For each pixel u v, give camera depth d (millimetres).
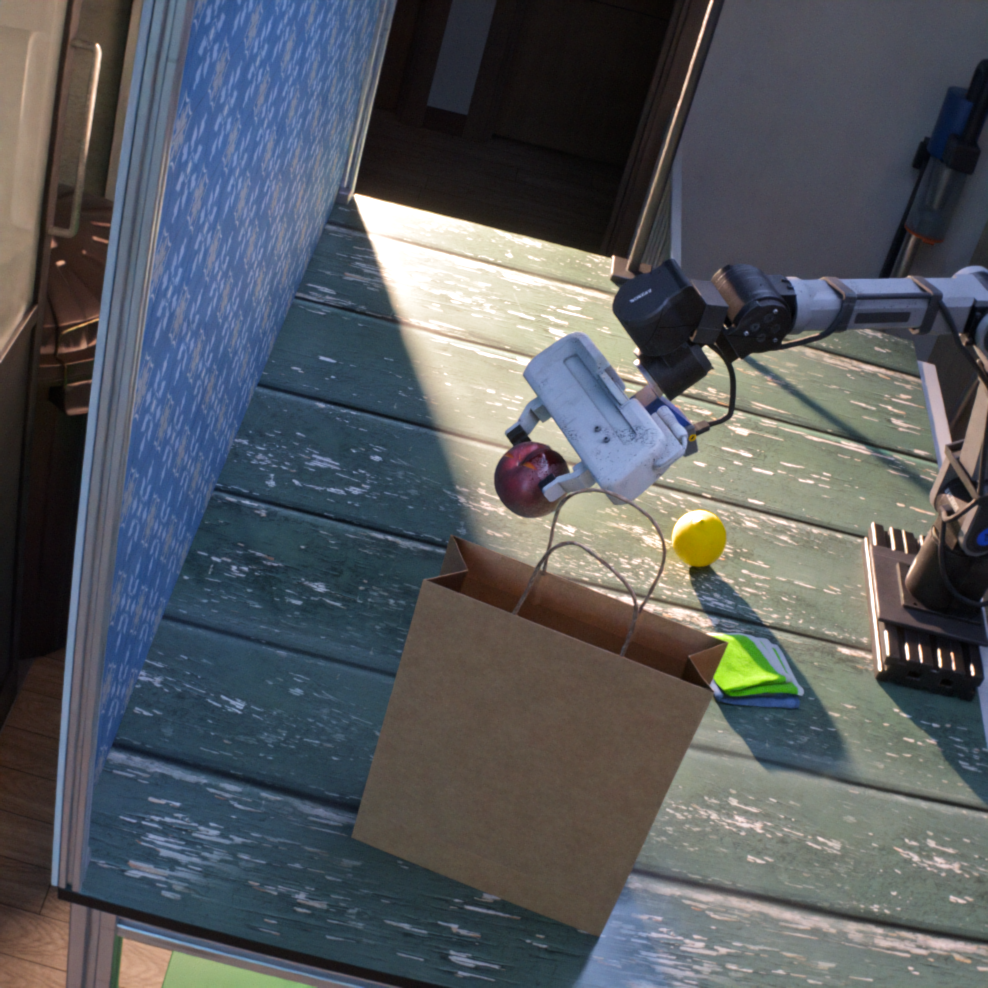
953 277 1617
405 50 4731
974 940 1531
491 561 1356
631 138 4821
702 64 2215
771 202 3497
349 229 2355
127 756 1489
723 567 1920
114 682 1423
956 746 1757
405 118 4783
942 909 1557
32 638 2757
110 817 1427
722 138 3423
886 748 1730
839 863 1580
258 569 1737
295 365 2052
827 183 3455
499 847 1424
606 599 1338
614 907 1477
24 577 2655
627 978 1414
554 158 4838
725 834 1581
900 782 1692
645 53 4659
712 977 1434
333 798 1509
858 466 2161
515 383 2130
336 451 1930
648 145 3440
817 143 3404
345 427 1972
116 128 3046
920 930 1529
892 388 2348
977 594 1858
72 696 1212
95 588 1152
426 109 4770
